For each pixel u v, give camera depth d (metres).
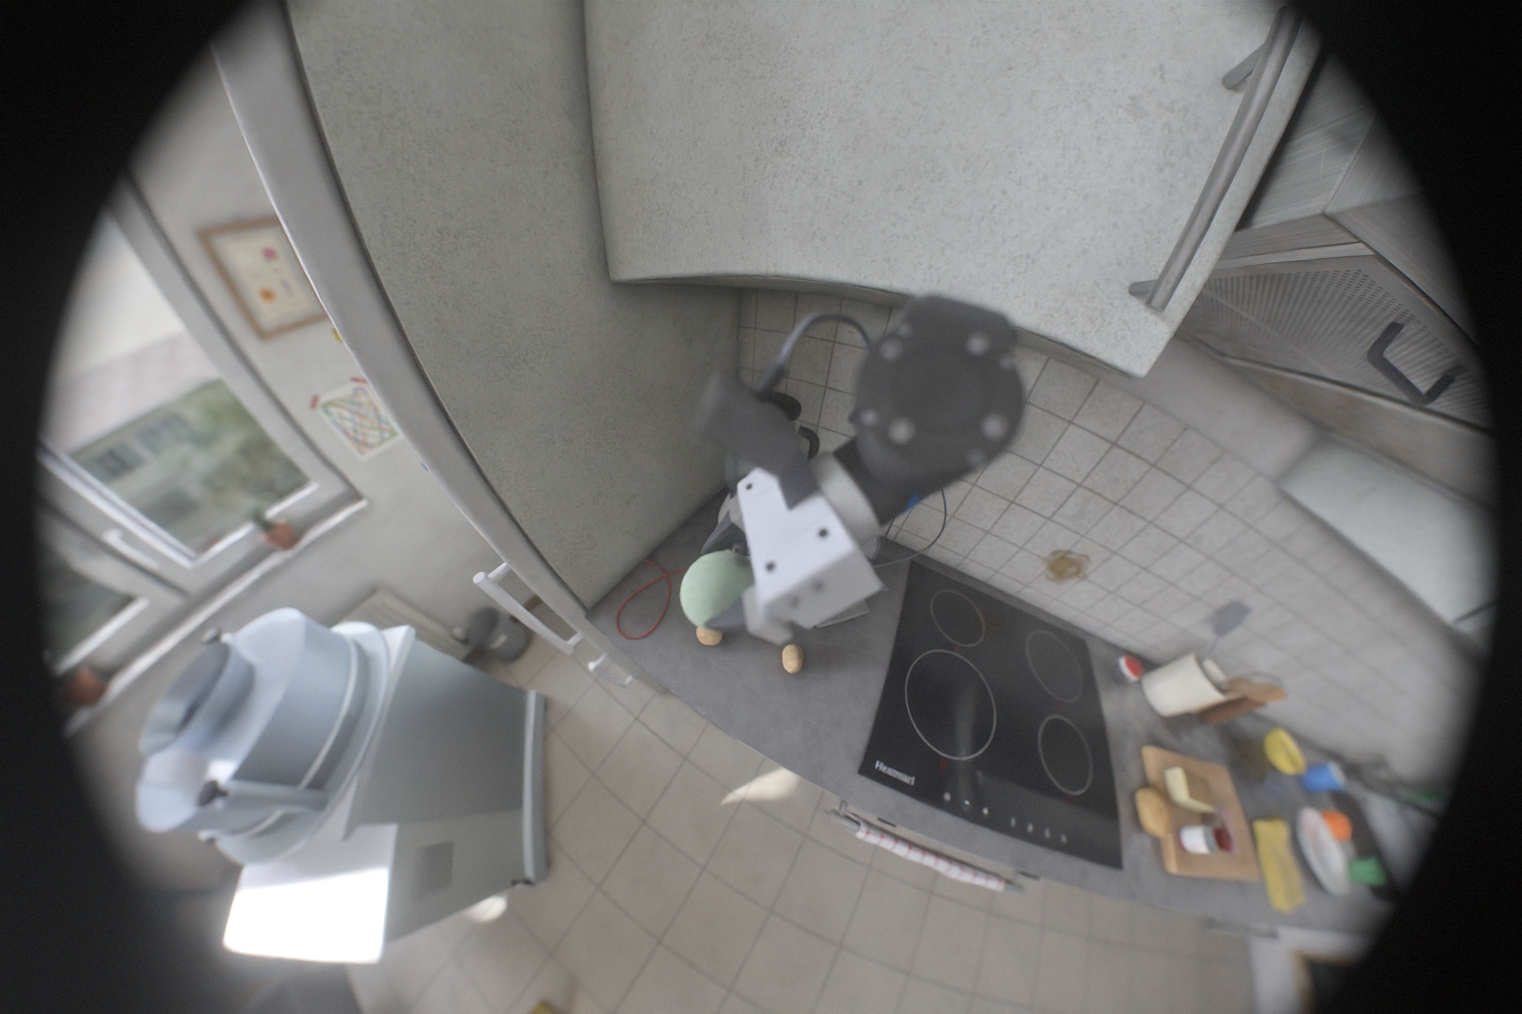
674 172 0.171
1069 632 0.529
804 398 0.611
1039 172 0.081
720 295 0.474
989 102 0.069
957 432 0.071
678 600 0.550
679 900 0.587
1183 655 0.379
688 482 0.665
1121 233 0.076
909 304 0.095
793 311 0.495
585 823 0.716
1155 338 0.094
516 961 0.327
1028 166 0.082
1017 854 0.236
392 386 0.154
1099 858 0.196
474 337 0.191
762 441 0.105
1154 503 0.316
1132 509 0.348
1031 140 0.072
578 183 0.187
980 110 0.074
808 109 0.109
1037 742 0.352
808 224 0.167
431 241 0.119
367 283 0.102
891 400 0.078
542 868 0.528
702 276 0.251
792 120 0.118
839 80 0.090
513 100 0.096
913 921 0.539
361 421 0.463
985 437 0.068
